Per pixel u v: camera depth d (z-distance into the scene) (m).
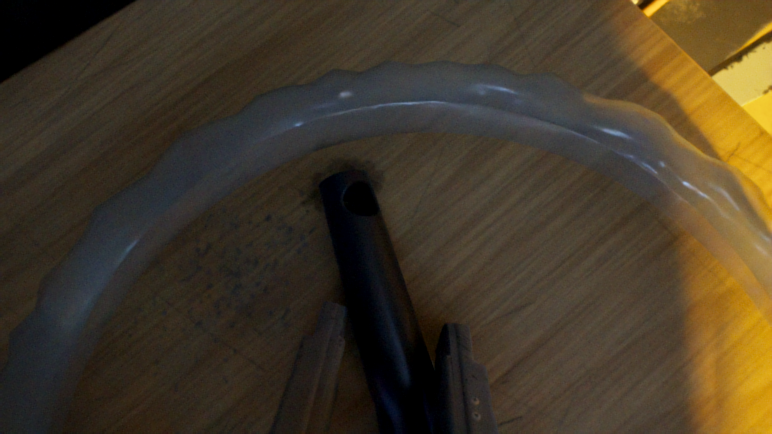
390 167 0.224
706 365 0.202
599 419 0.200
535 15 0.234
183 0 0.244
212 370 0.210
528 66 0.230
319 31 0.238
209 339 0.213
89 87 0.237
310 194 0.223
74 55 0.241
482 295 0.211
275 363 0.210
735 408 0.199
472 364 0.165
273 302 0.215
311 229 0.220
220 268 0.218
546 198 0.218
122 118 0.233
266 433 0.205
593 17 0.233
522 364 0.206
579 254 0.213
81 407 0.210
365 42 0.235
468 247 0.215
